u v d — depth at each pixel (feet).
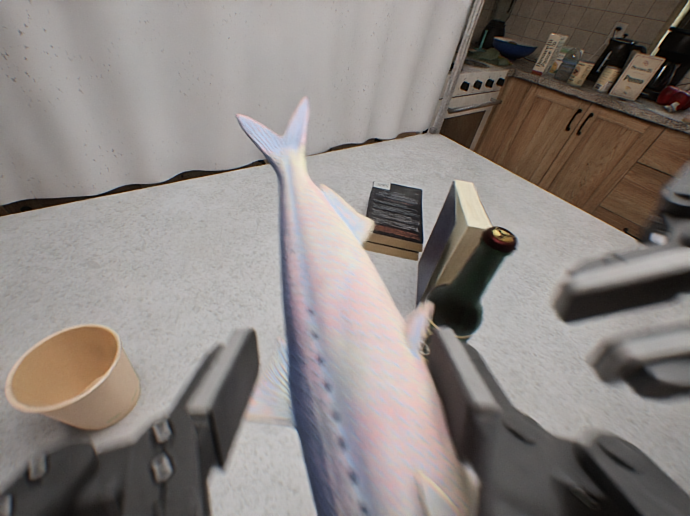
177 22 1.628
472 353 0.328
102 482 0.201
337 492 0.288
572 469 0.211
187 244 1.657
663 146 4.712
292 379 0.345
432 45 2.808
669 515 0.172
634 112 4.766
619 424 1.257
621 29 5.933
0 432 0.956
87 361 1.025
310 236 0.392
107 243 1.583
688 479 1.139
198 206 1.908
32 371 0.877
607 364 0.278
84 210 1.738
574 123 5.463
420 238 1.773
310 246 0.386
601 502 0.199
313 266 0.374
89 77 1.547
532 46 6.549
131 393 1.011
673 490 0.184
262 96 2.134
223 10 1.668
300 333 0.351
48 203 2.453
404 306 1.553
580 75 5.204
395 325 0.336
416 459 0.280
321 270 0.369
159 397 1.091
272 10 1.844
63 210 1.715
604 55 5.742
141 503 0.176
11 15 1.262
